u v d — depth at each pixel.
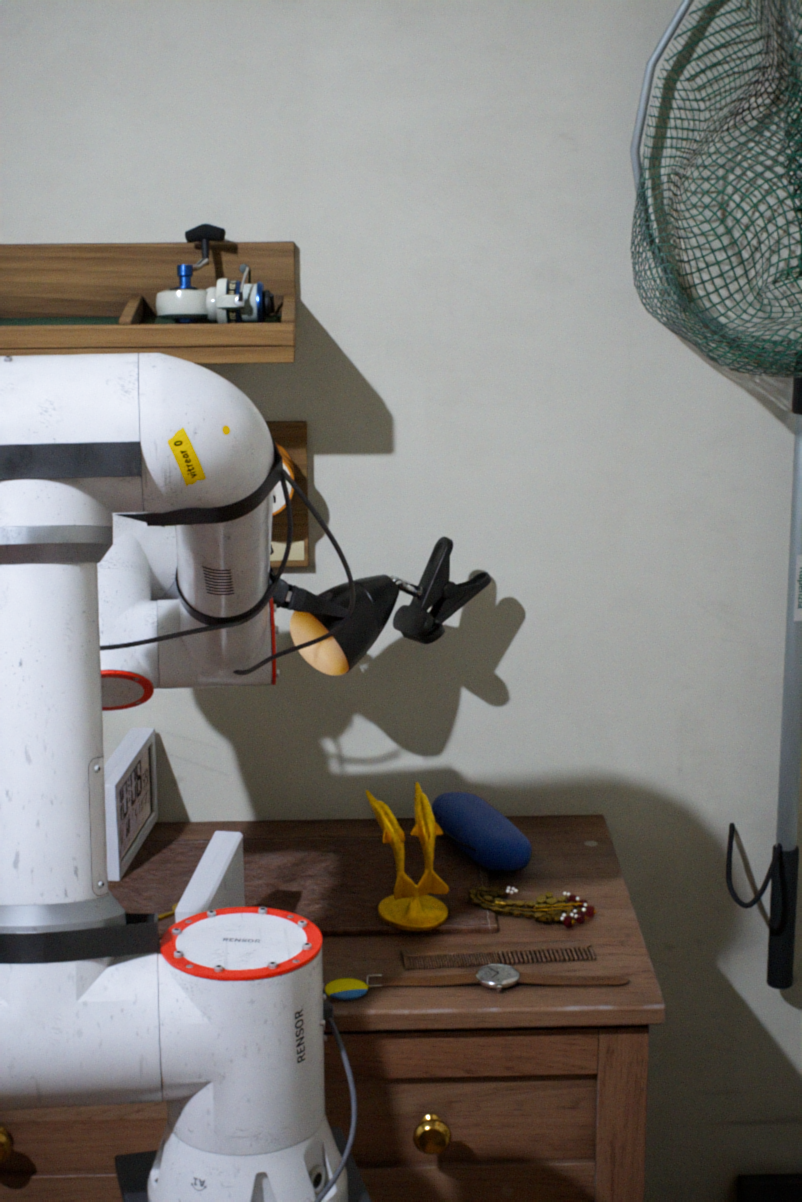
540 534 2.302
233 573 1.769
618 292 2.232
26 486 1.560
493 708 2.355
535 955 2.060
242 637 1.895
